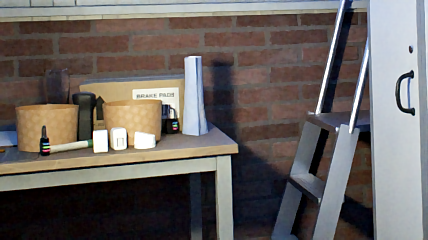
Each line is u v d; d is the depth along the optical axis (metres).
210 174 2.342
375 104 1.962
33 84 2.170
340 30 2.492
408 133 1.763
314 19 2.461
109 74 2.245
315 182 2.227
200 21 2.336
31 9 2.136
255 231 2.391
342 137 2.047
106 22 2.240
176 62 2.309
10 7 2.178
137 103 1.861
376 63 1.946
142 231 2.275
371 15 1.970
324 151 2.471
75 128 1.725
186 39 2.321
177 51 2.313
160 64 2.294
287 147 2.427
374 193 1.989
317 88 2.463
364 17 2.520
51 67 2.187
